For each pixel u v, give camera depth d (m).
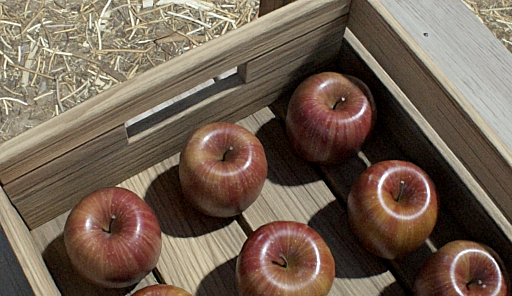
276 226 0.502
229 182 0.522
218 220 0.574
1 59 1.496
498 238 0.538
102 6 1.584
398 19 0.708
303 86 0.572
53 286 0.487
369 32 0.568
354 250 0.568
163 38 1.547
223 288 0.546
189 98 0.565
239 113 0.610
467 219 0.568
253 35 0.524
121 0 1.595
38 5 1.577
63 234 0.560
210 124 0.544
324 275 0.492
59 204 0.552
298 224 0.509
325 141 0.554
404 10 0.714
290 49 0.571
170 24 1.567
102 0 1.593
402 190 0.533
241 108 0.605
